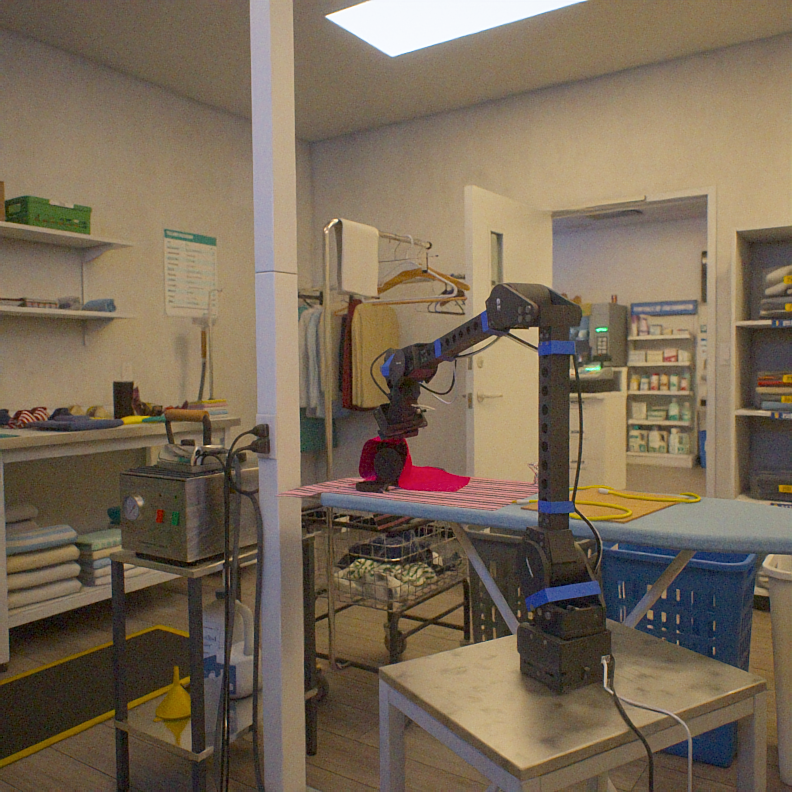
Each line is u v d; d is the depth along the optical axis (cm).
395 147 498.8
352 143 518.5
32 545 302.5
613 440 601.9
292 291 193.7
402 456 170.4
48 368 374.3
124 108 409.2
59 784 208.0
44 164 371.3
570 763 85.7
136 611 355.5
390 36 366.5
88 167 391.5
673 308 844.4
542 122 440.5
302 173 531.7
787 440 372.9
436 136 480.9
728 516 134.2
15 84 358.7
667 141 401.5
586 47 382.4
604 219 839.7
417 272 280.6
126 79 410.0
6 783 208.8
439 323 485.0
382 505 154.1
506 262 393.5
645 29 362.5
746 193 380.9
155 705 211.8
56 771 214.7
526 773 82.2
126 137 410.5
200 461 193.3
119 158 406.9
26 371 364.9
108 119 401.0
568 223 862.4
